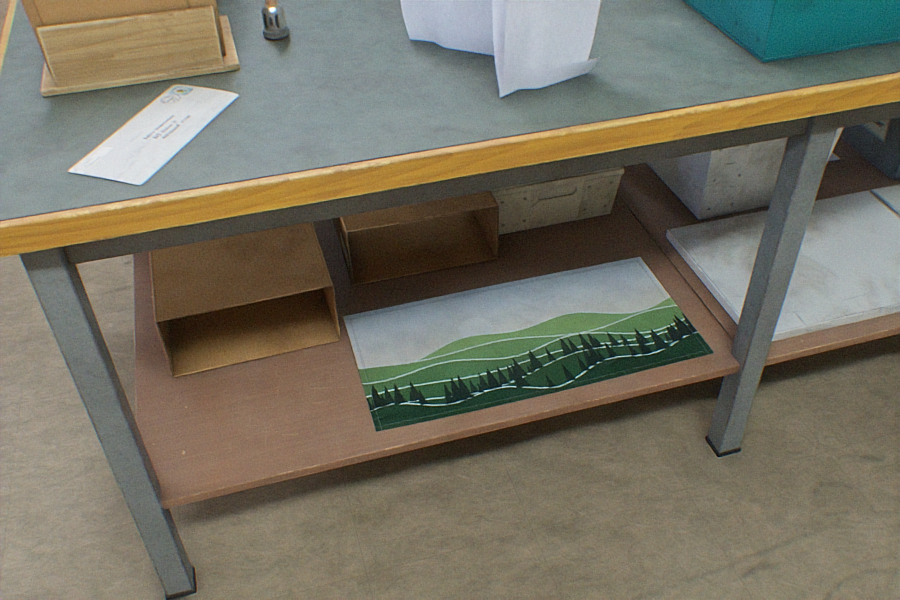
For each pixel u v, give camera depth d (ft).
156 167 3.261
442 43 4.019
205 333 5.271
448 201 5.555
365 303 5.482
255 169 3.253
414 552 5.011
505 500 5.278
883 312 5.299
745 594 4.780
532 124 3.480
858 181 6.459
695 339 5.184
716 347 5.133
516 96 3.662
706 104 3.596
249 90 3.738
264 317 5.375
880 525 5.105
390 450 4.600
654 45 4.022
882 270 5.554
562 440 5.629
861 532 5.070
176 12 3.653
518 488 5.345
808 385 5.968
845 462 5.461
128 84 3.784
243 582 4.880
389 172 3.314
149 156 3.308
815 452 5.525
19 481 5.440
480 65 3.890
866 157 6.687
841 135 6.920
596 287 5.565
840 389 5.936
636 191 6.400
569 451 5.559
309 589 4.841
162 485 4.424
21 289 6.881
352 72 3.855
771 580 4.842
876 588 4.796
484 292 5.543
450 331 5.269
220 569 4.945
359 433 4.668
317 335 5.243
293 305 5.457
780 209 4.330
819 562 4.924
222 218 3.233
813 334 5.206
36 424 5.799
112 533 5.139
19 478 5.458
